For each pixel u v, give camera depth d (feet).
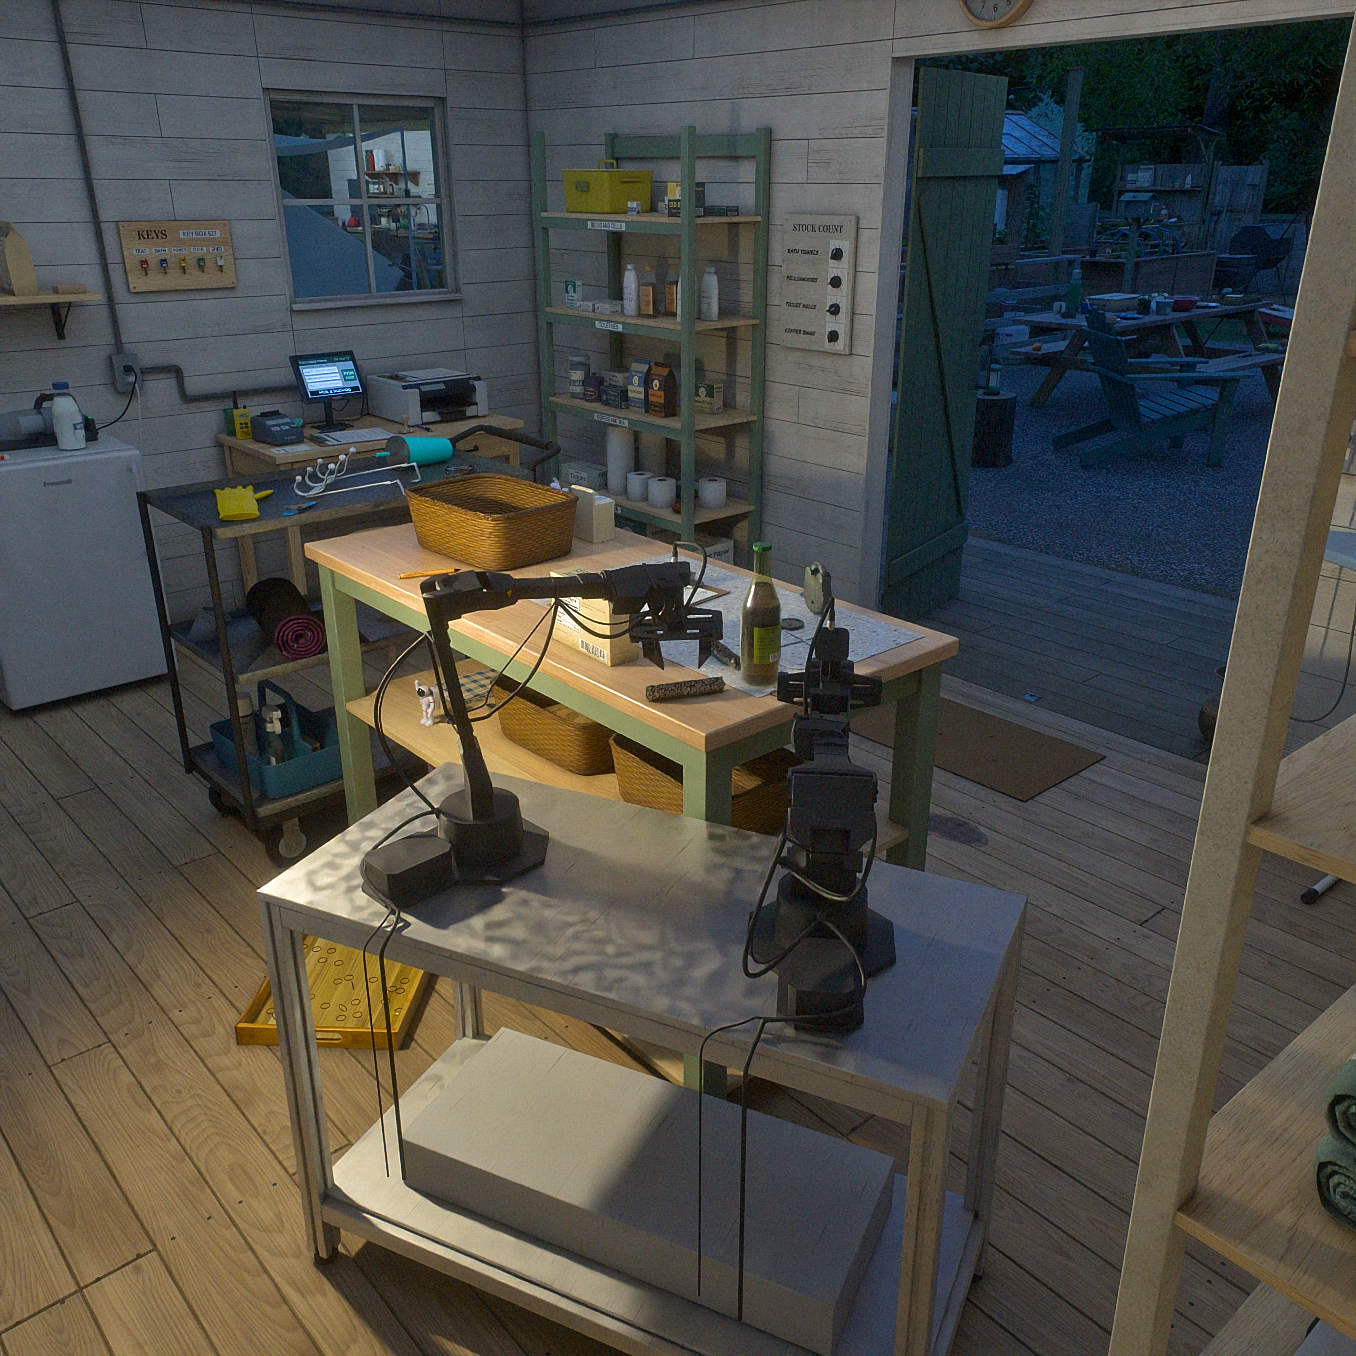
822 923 5.300
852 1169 6.440
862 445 14.569
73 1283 6.822
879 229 13.612
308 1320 6.582
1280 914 10.109
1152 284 47.399
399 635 10.722
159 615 10.763
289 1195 7.364
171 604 16.391
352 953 9.527
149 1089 8.215
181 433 15.846
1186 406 25.084
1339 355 2.627
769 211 14.760
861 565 15.084
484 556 8.947
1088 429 26.512
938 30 12.483
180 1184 7.455
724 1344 5.876
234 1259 6.947
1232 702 2.998
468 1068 7.159
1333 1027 4.270
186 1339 6.491
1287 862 10.861
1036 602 17.350
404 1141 6.656
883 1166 6.460
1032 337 39.842
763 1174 6.407
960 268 15.154
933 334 14.929
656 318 15.233
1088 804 11.831
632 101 16.070
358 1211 6.667
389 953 5.761
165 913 10.137
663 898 5.938
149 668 14.430
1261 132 155.429
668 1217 6.149
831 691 5.573
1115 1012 8.928
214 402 16.007
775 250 14.842
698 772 6.618
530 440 11.667
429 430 16.266
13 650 13.405
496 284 18.230
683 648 7.518
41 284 14.351
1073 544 20.045
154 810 11.761
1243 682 2.965
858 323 14.162
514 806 6.241
